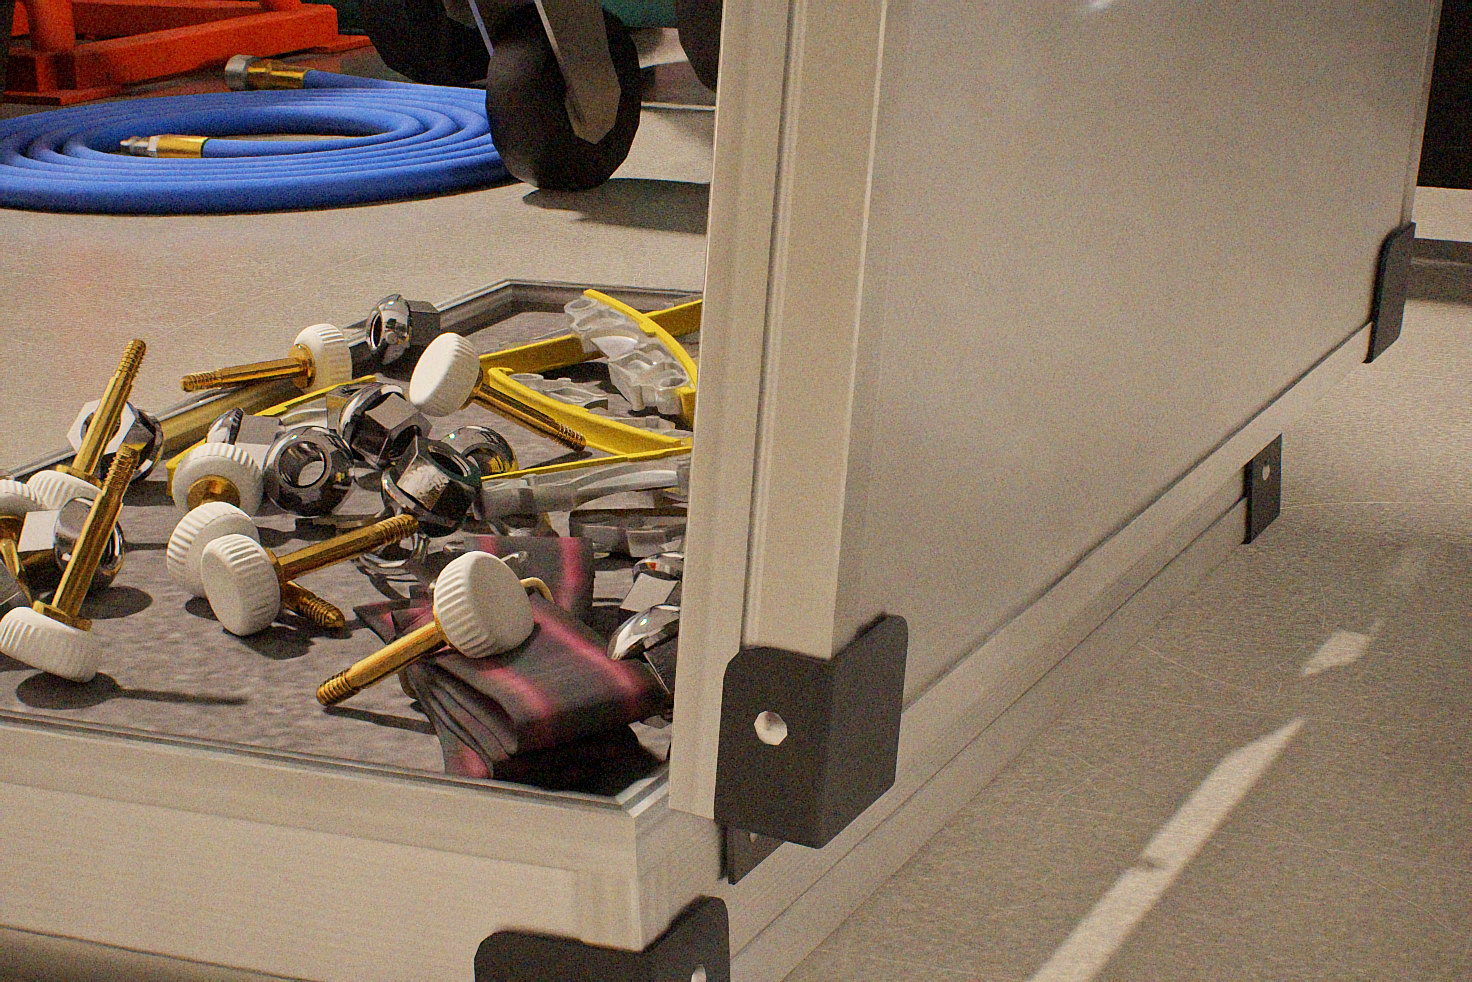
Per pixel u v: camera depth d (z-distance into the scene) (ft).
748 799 1.814
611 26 5.272
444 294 4.453
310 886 1.983
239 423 2.703
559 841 1.886
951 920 2.196
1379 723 2.569
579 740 1.978
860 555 1.787
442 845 1.925
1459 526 3.133
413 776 1.945
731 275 1.737
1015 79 1.885
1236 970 2.098
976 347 1.916
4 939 2.105
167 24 7.592
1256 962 2.110
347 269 4.662
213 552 2.315
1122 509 2.298
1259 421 2.631
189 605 2.414
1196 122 2.279
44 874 2.079
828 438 1.737
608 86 5.252
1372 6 2.733
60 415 3.789
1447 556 3.032
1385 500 3.236
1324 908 2.197
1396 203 2.992
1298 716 2.592
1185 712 2.610
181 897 2.032
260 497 2.610
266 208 5.189
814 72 1.684
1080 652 2.629
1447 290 4.273
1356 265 2.880
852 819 1.849
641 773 2.019
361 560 2.461
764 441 1.759
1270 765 2.481
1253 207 2.483
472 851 1.916
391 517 2.506
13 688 2.228
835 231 1.703
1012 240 1.940
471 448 2.610
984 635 2.046
